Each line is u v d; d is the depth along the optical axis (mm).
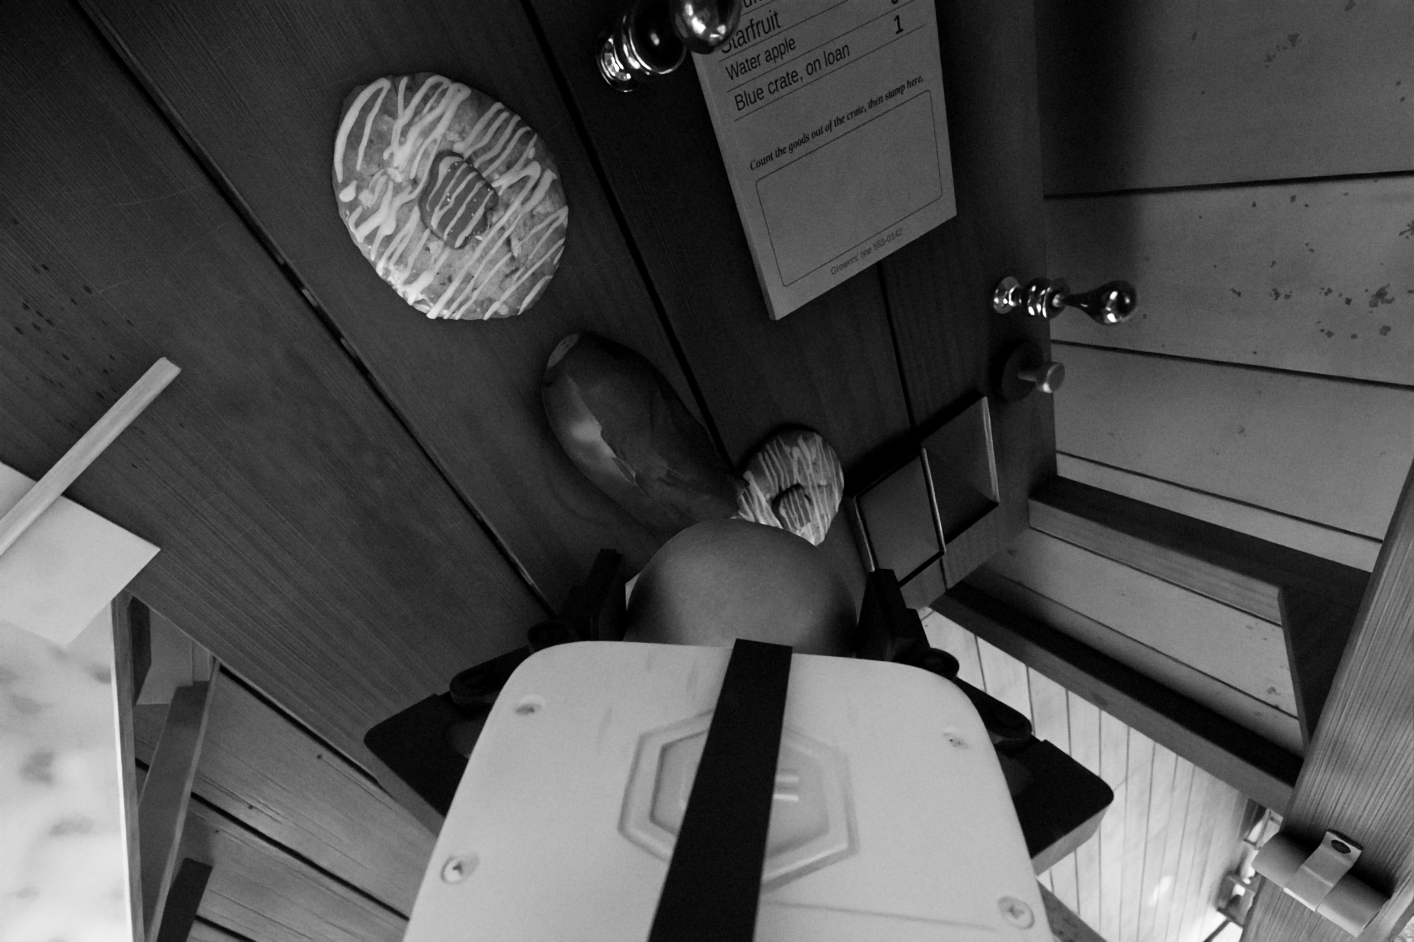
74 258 247
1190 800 4015
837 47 339
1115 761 3125
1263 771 754
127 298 259
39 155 232
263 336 284
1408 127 390
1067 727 2690
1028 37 398
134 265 256
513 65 285
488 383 337
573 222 323
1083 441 737
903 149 382
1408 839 208
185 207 256
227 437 294
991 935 91
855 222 387
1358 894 227
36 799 408
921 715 127
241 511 309
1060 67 526
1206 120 469
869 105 361
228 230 264
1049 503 579
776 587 193
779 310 389
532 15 285
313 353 296
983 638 1115
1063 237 611
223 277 270
